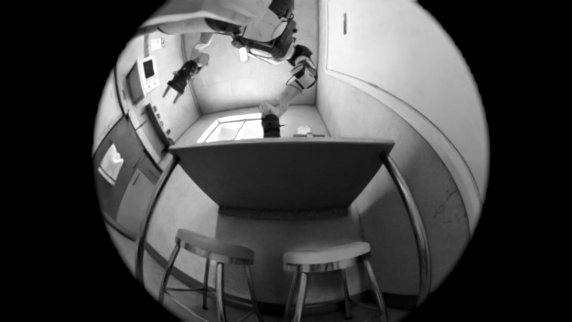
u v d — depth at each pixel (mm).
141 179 491
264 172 432
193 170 439
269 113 573
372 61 417
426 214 187
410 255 181
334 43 805
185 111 1584
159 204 645
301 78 485
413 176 282
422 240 119
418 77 190
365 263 208
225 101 1969
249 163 398
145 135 778
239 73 1627
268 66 1587
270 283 397
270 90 1889
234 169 423
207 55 350
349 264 185
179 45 841
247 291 340
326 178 462
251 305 191
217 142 350
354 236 577
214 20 55
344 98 868
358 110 680
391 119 395
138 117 603
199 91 1736
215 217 676
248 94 1917
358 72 585
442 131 149
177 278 235
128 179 324
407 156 318
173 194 759
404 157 335
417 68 176
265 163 398
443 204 126
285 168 416
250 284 260
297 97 1988
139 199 419
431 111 181
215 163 401
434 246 96
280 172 432
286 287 381
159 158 1068
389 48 262
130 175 355
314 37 1231
